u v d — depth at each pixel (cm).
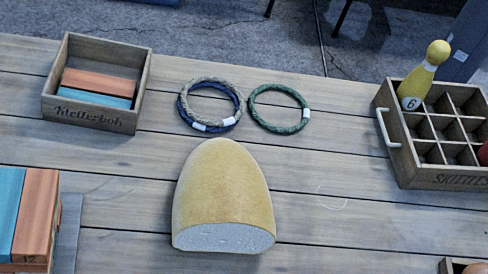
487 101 131.6
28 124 110.0
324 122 127.7
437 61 116.5
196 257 100.1
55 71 111.4
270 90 130.4
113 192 104.6
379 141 127.7
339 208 113.6
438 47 115.0
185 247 99.0
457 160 127.6
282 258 103.7
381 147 126.7
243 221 93.1
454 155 127.3
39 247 81.1
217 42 247.5
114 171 107.5
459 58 177.6
